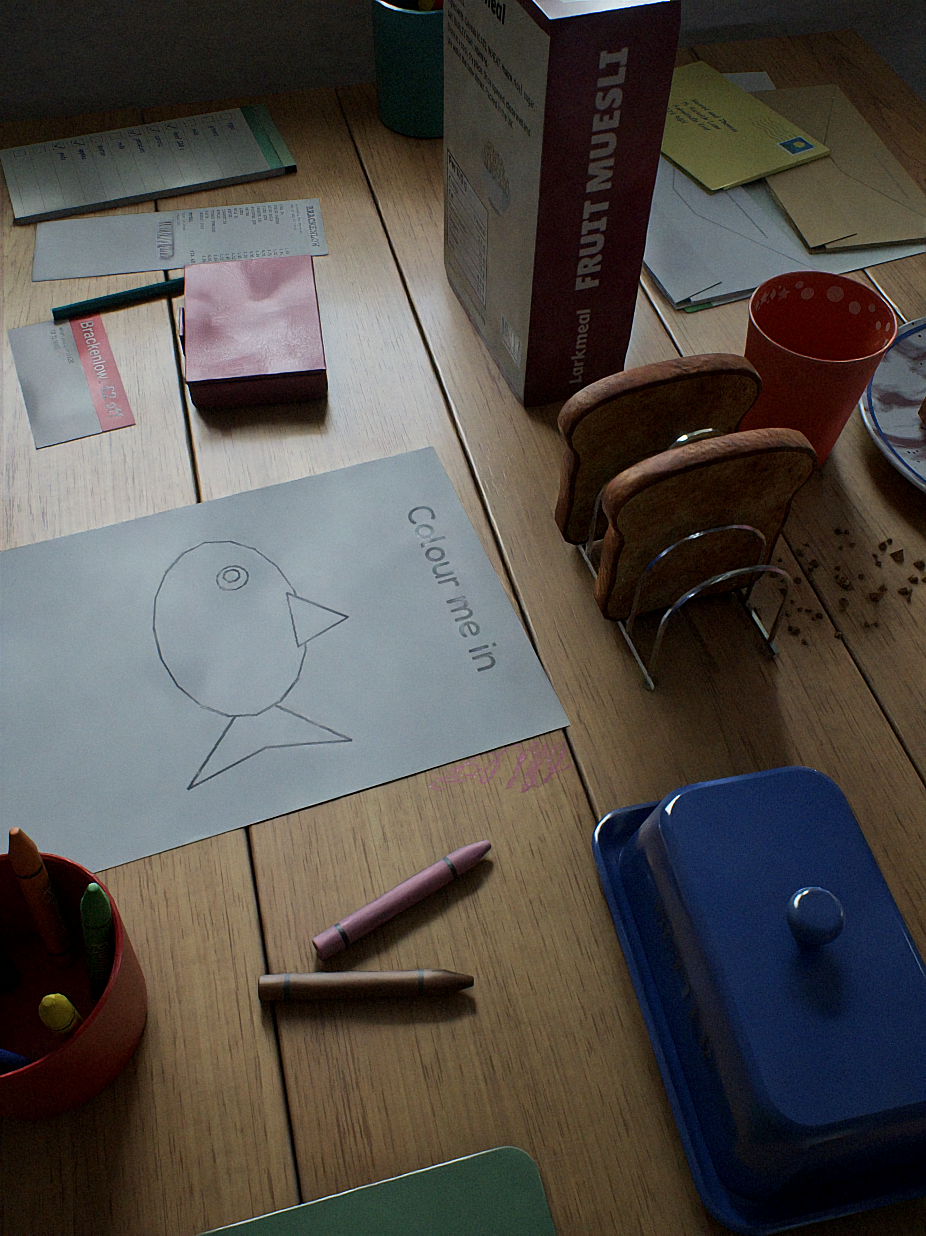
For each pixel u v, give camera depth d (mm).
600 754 545
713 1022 416
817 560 618
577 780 536
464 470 664
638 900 479
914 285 780
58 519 635
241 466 663
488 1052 458
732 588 596
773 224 816
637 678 573
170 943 484
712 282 770
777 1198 417
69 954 466
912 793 534
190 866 506
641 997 456
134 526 632
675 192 840
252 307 714
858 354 642
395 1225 414
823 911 408
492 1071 453
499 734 551
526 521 639
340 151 879
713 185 838
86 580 608
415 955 483
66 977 472
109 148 865
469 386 709
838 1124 382
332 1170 430
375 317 751
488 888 502
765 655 582
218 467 663
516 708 560
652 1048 460
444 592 605
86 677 569
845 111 916
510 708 560
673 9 527
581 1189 427
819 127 900
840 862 441
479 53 601
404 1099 446
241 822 520
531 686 568
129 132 880
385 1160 433
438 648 582
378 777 535
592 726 555
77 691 563
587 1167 432
